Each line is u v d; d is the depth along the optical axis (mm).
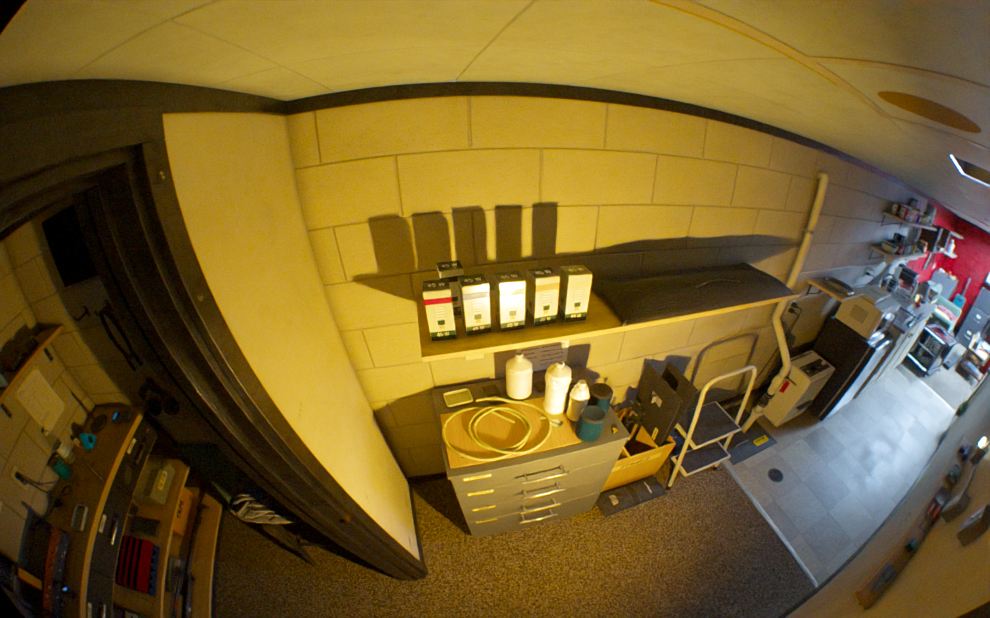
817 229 1452
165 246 280
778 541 1238
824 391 1912
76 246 554
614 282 1122
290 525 1393
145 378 938
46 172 87
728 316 1617
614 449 1160
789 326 1909
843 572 836
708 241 1288
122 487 681
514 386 1249
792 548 1170
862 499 1285
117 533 516
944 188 735
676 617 986
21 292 468
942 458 1021
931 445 1410
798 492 1491
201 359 358
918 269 2475
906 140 374
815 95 369
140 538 718
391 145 815
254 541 1243
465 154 883
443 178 908
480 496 1129
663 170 1054
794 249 1481
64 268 547
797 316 1714
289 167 734
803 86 344
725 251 1347
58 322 642
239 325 469
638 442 1718
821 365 1805
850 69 195
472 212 990
